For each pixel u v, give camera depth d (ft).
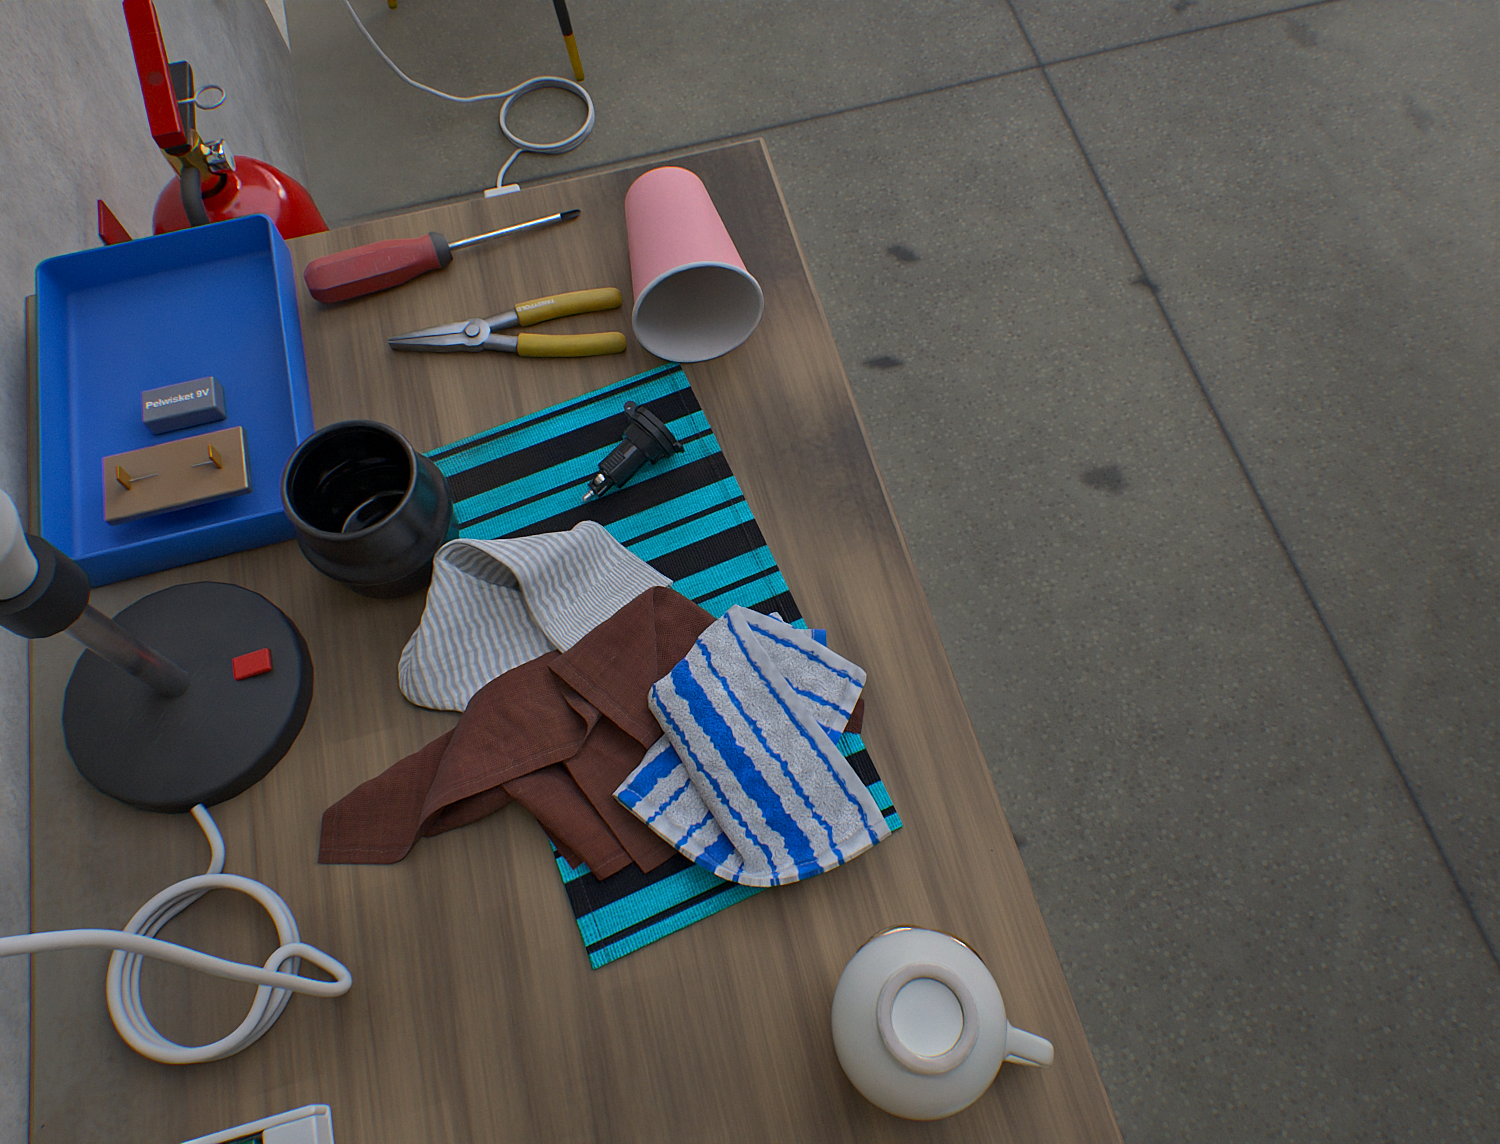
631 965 2.137
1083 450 5.558
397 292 2.779
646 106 6.516
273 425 2.619
